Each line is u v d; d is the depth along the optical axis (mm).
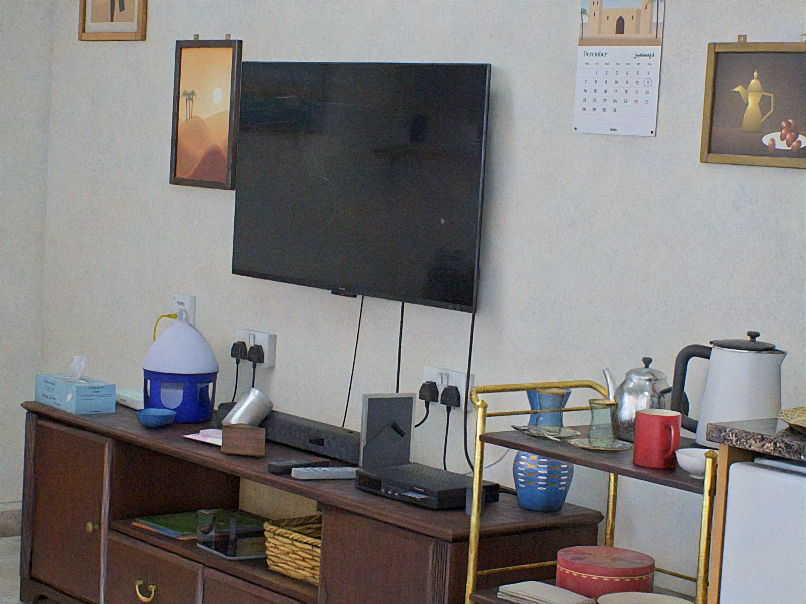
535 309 4158
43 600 5129
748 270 3689
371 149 4501
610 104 3967
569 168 4070
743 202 3696
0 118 5728
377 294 4490
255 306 4990
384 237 4466
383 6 4558
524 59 4176
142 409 4771
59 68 5786
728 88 3707
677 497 3840
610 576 3575
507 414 3631
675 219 3835
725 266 3734
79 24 5641
